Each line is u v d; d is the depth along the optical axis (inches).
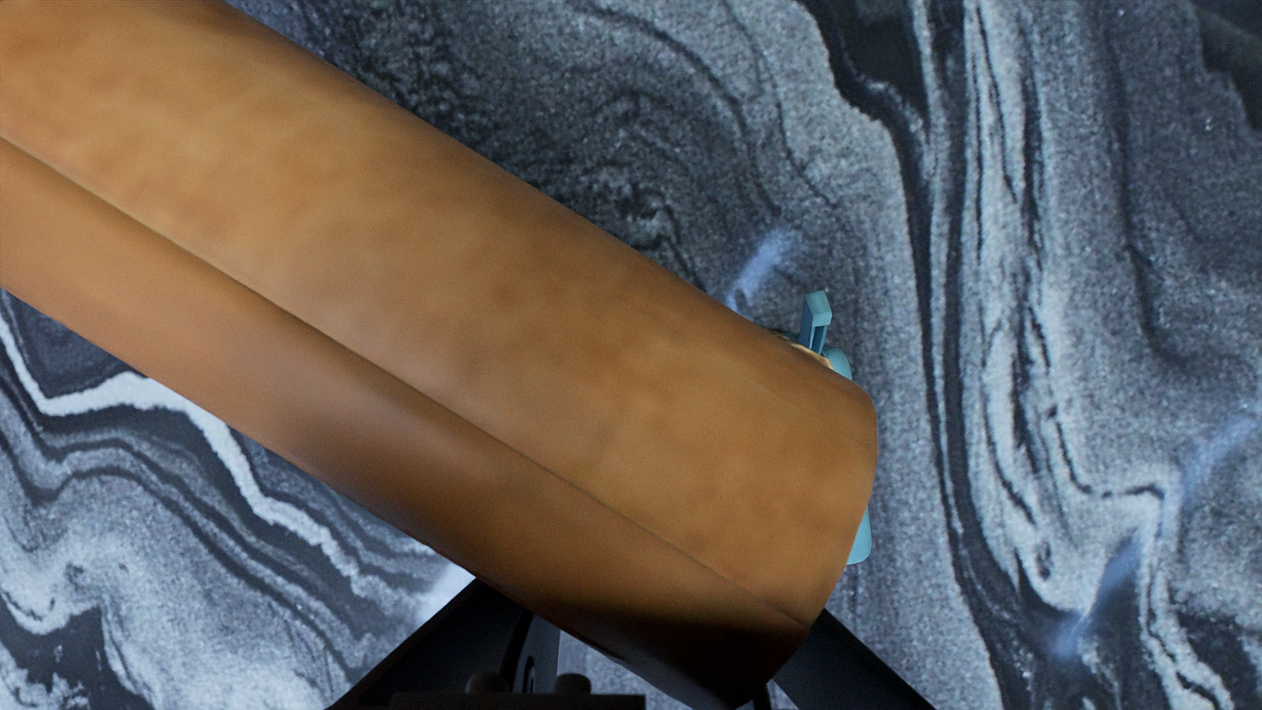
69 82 2.57
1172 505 12.65
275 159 2.61
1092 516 12.75
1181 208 12.15
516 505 2.55
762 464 2.58
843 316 12.66
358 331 2.53
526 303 2.60
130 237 2.55
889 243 12.49
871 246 12.51
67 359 13.58
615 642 2.77
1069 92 12.07
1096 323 12.42
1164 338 12.38
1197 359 12.38
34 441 13.79
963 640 13.11
